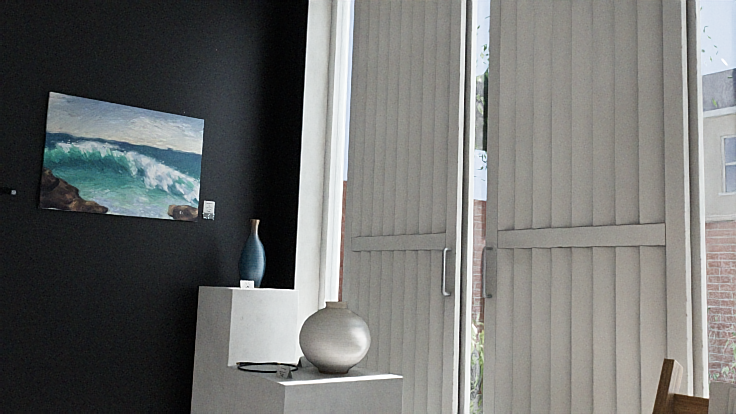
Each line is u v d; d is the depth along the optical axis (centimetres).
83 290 292.0
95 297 294.8
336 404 197.3
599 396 189.7
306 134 333.9
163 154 315.9
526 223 217.8
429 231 254.8
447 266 243.3
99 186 297.3
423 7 271.1
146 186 309.9
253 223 319.3
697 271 174.7
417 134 265.6
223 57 340.3
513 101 227.9
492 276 225.7
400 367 260.3
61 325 285.7
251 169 345.4
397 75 280.1
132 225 306.7
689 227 175.8
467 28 253.0
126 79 309.8
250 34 350.6
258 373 207.8
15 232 277.6
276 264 339.0
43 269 283.0
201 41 333.6
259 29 354.0
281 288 332.7
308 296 328.0
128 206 304.3
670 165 179.5
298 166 331.4
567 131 208.9
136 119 309.3
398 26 282.7
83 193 293.0
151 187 311.3
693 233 176.5
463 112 247.9
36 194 283.4
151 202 310.8
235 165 340.1
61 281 286.9
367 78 294.4
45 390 280.2
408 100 272.7
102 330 295.6
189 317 319.9
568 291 202.9
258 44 353.0
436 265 248.7
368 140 290.2
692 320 174.5
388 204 274.9
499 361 219.8
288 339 305.2
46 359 281.3
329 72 343.5
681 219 175.6
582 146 203.2
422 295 253.2
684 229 174.7
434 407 242.4
